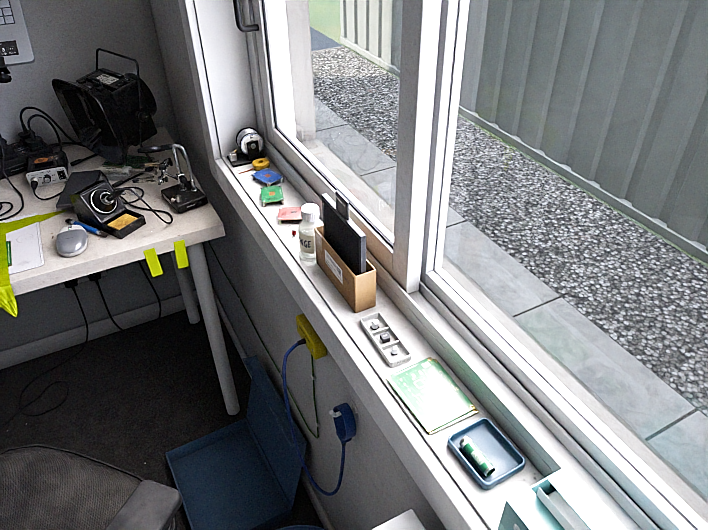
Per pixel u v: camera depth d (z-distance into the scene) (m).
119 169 1.431
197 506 1.503
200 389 1.821
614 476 0.585
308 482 1.490
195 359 1.924
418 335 0.810
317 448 1.280
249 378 1.856
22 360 1.913
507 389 0.704
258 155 1.222
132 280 1.959
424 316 0.785
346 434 0.896
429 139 0.688
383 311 0.850
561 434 0.636
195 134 1.475
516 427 0.654
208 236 1.267
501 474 0.632
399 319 0.836
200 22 1.073
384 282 0.874
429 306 0.826
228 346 1.971
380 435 0.831
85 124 1.463
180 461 1.611
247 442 1.660
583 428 0.612
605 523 0.529
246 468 1.592
